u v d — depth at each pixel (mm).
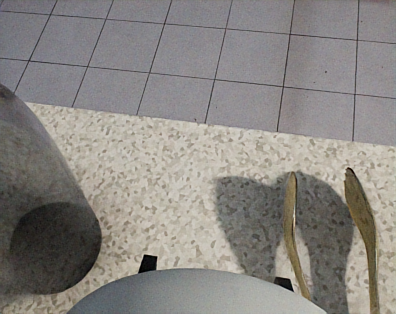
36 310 215
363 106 1261
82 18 1525
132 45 1446
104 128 260
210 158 245
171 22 1478
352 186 219
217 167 242
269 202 230
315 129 1241
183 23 1471
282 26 1426
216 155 245
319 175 234
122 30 1481
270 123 1263
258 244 220
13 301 218
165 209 233
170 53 1416
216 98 1320
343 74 1318
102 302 90
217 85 1341
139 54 1426
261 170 238
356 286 206
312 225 222
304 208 226
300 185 232
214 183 237
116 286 95
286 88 1313
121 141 255
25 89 1403
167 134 254
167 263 220
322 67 1337
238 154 244
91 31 1492
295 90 1307
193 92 1337
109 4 1544
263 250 218
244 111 1289
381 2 1436
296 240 219
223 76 1355
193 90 1341
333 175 233
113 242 227
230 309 83
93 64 1424
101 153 252
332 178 232
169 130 255
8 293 220
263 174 237
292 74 1335
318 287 208
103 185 243
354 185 217
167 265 219
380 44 1357
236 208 230
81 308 92
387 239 215
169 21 1481
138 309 84
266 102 1297
